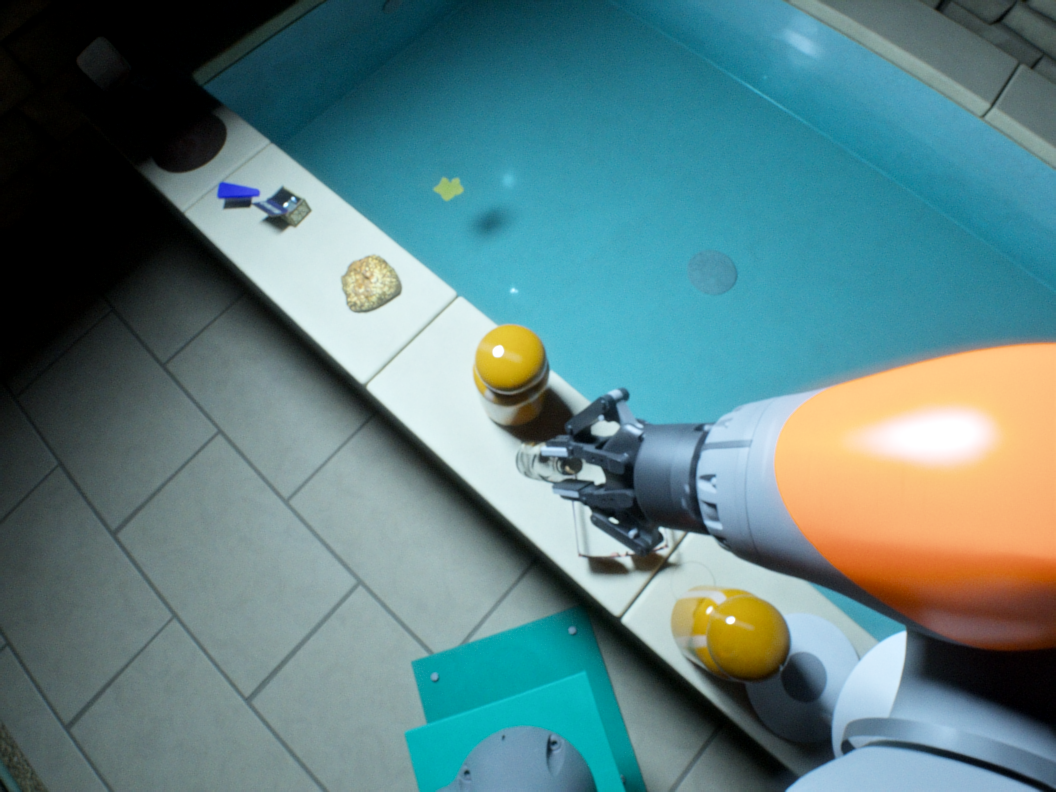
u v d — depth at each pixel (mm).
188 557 1298
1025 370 172
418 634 1246
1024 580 155
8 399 1433
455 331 925
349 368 905
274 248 981
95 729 1166
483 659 1217
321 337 922
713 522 284
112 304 1530
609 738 1163
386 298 931
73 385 1447
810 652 745
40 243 1604
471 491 1354
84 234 1614
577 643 1228
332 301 945
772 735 725
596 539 814
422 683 1200
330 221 1000
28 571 1281
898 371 219
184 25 1191
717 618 609
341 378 1452
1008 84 1147
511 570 1293
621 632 1247
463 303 943
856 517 203
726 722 1184
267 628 1247
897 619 217
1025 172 1159
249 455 1384
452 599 1271
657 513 326
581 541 813
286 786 1137
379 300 925
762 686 732
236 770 1146
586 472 847
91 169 1713
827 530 216
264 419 1416
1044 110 1115
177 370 1462
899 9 1214
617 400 370
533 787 668
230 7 1209
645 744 1170
